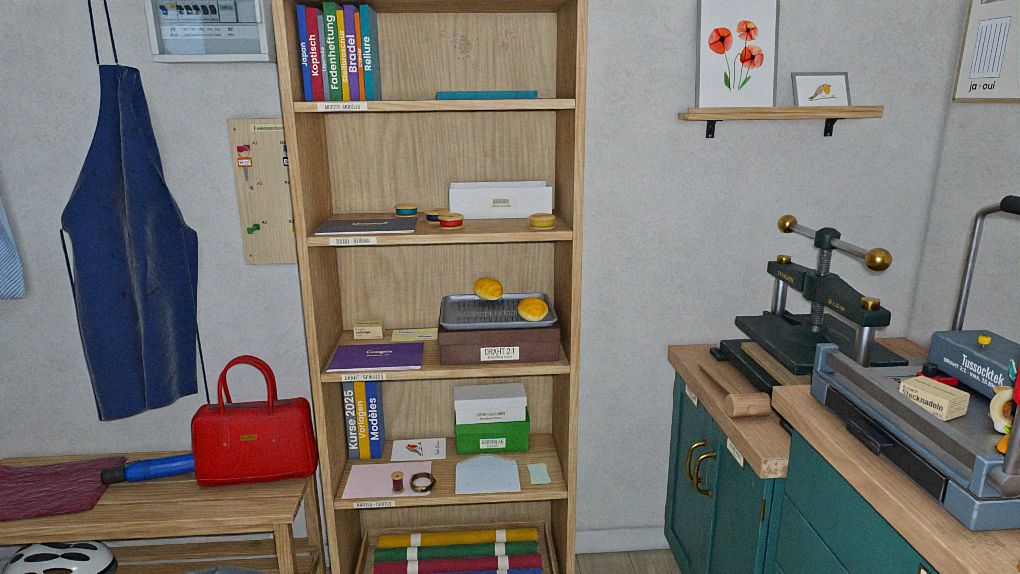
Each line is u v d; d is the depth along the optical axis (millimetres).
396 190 1640
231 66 1556
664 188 1709
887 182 1744
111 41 1452
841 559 1040
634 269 1768
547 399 1835
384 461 1728
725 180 1714
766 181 1721
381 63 1552
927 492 855
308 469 1657
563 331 1583
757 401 1388
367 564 1820
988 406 990
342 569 1638
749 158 1701
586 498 1968
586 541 1996
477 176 1643
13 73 1530
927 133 1712
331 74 1344
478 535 1862
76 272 1497
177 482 1667
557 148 1598
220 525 1521
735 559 1457
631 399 1882
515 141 1624
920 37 1640
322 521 1932
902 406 909
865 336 1301
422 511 1914
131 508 1557
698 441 1674
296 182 1331
